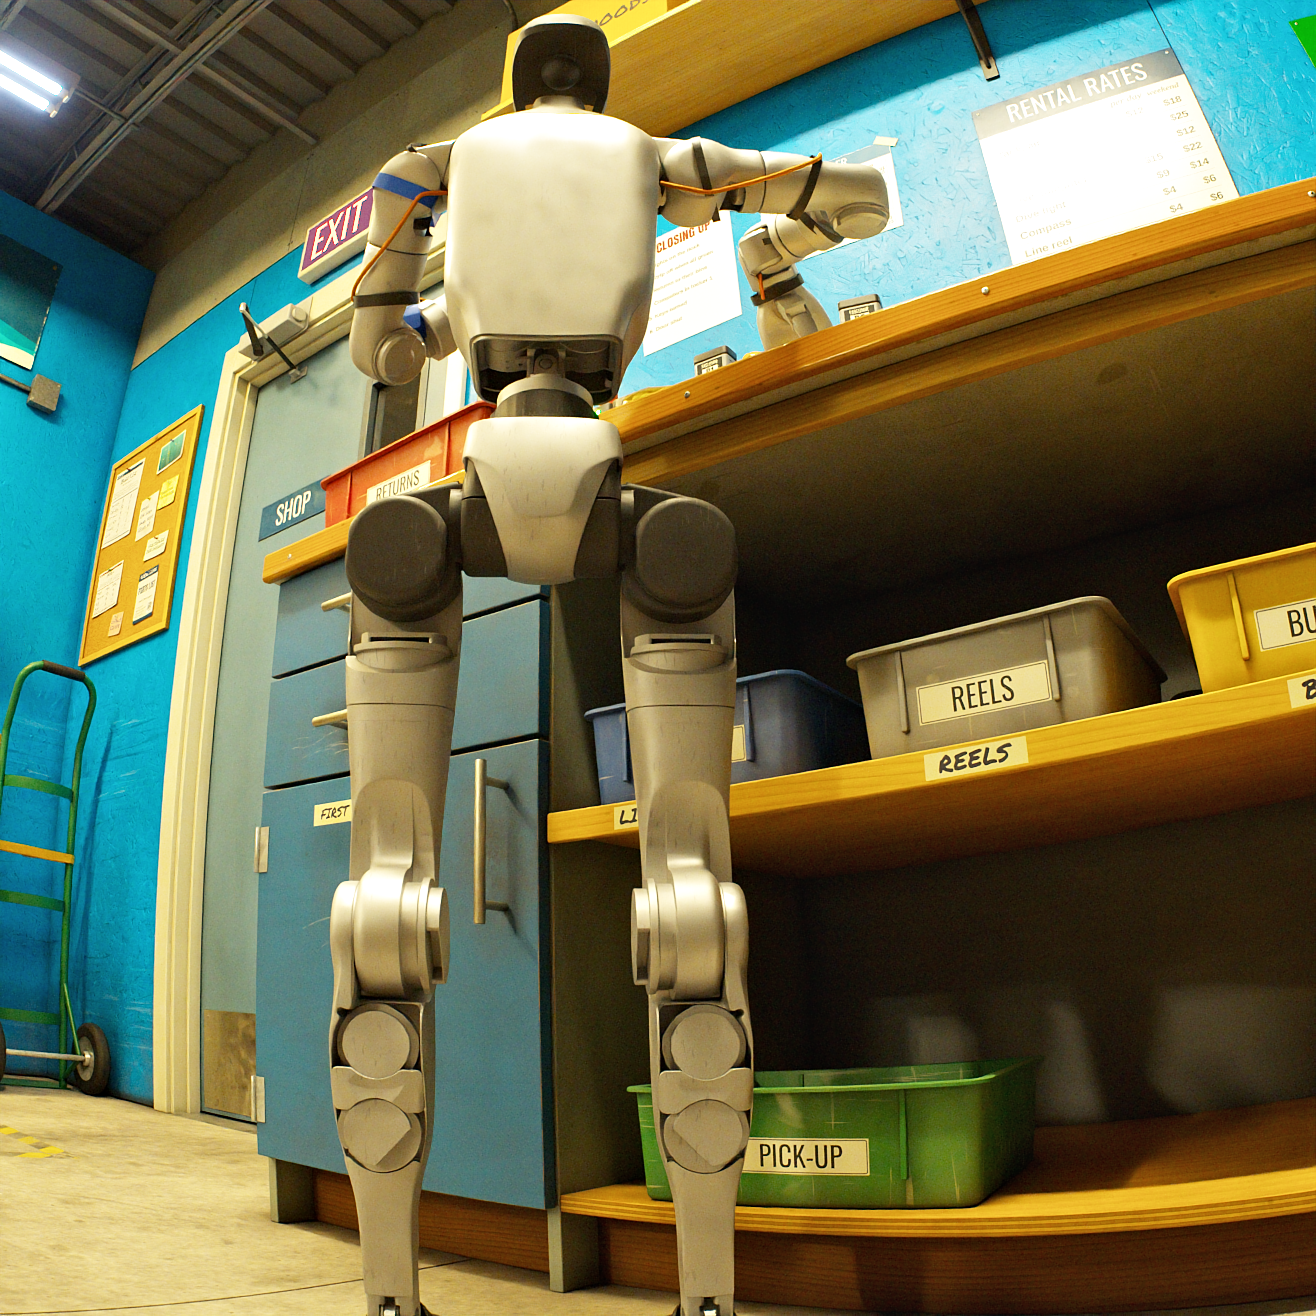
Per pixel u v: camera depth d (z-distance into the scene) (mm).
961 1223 760
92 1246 912
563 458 863
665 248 2083
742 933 767
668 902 776
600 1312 870
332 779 1379
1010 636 900
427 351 1149
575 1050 1051
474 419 1355
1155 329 958
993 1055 1314
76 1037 2475
